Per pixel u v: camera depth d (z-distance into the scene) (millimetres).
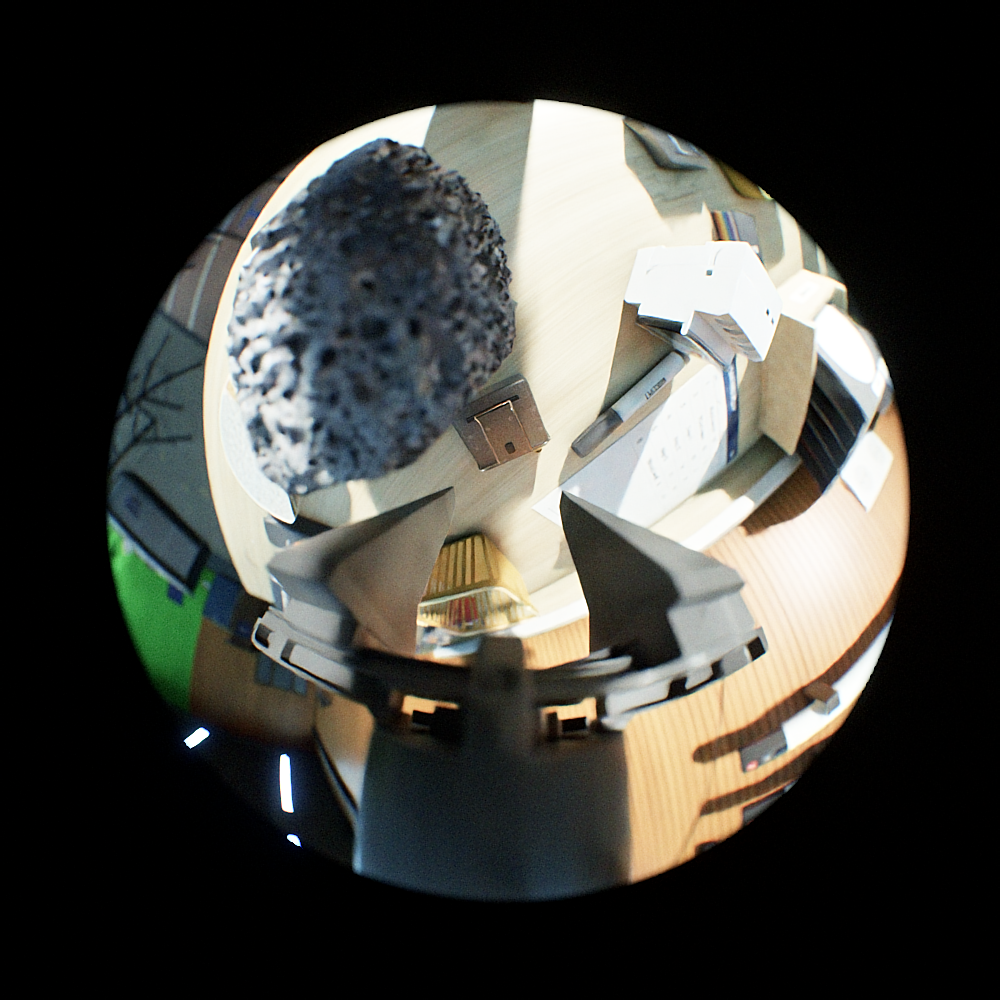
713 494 269
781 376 106
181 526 757
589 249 77
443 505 94
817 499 129
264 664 1618
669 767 119
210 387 63
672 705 188
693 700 171
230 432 85
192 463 593
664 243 64
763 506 212
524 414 146
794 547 150
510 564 299
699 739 123
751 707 98
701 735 126
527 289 98
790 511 170
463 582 203
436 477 193
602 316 113
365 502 198
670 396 164
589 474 220
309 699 1961
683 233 52
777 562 168
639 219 53
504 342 62
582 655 335
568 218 61
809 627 85
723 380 148
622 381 151
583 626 364
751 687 117
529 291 99
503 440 158
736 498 236
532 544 300
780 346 82
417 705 535
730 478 252
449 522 103
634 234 64
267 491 122
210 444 93
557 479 220
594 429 168
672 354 126
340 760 710
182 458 507
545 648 390
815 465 116
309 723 1626
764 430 189
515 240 73
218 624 1200
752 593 185
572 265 87
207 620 1069
